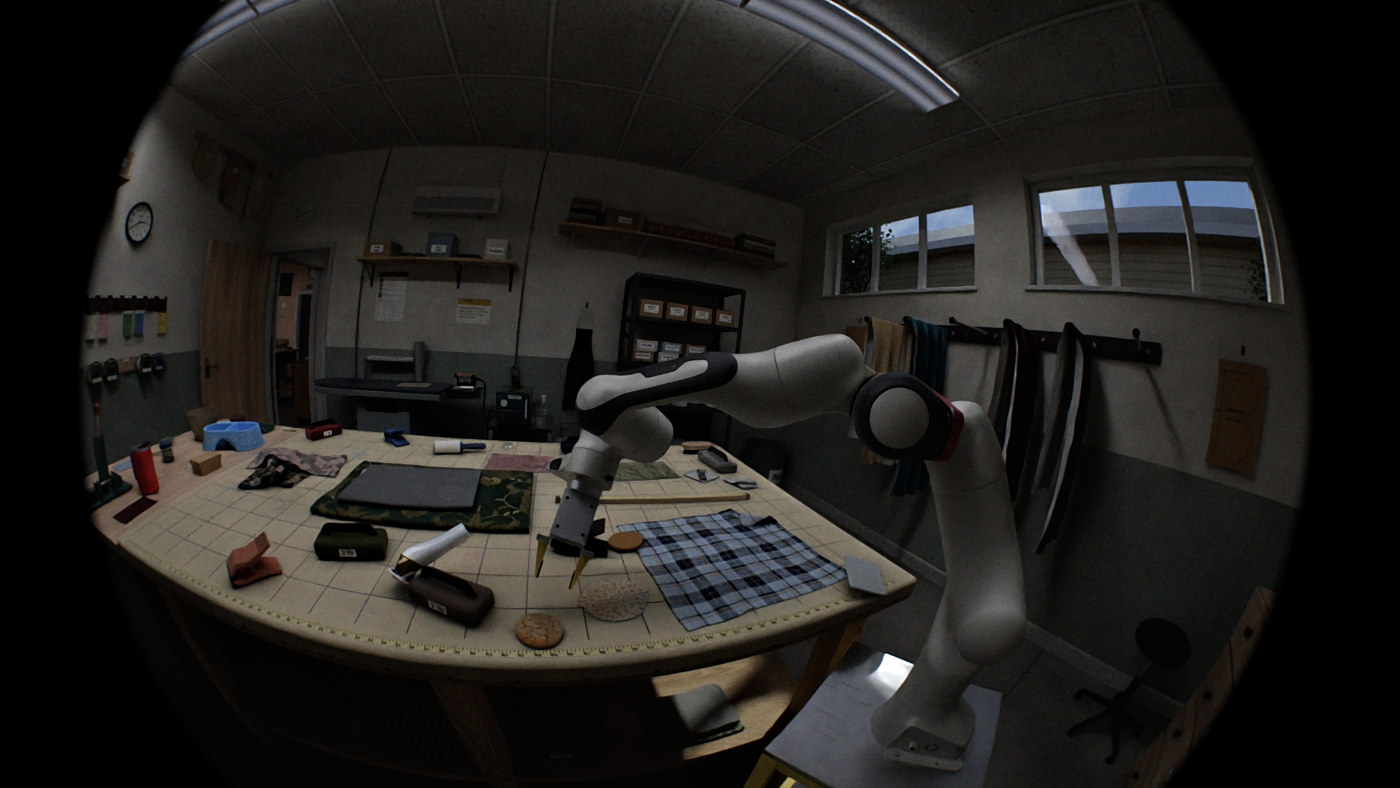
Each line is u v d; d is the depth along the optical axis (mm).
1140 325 860
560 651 448
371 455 984
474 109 1811
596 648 470
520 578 608
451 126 1969
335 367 2221
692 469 1409
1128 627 658
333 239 2015
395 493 743
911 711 378
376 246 2044
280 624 244
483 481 979
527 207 2660
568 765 571
